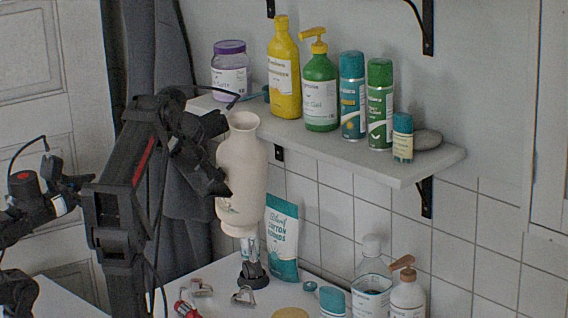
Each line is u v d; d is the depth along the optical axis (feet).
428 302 6.196
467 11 5.215
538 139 4.288
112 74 8.333
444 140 5.655
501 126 5.286
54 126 7.182
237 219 5.911
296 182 6.878
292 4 6.314
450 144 5.597
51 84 7.092
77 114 7.242
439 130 5.661
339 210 6.606
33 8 6.819
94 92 7.250
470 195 5.628
